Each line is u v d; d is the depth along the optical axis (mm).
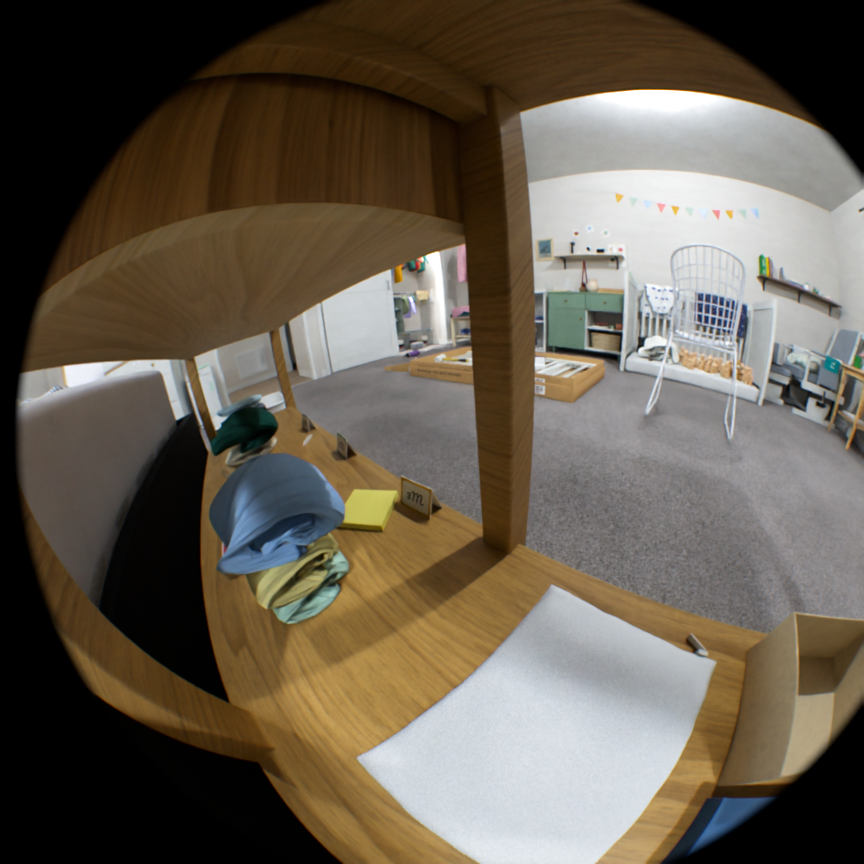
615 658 148
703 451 868
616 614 199
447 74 55
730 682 91
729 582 365
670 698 102
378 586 247
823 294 746
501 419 216
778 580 300
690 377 1754
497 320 181
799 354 1183
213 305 154
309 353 2509
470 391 1680
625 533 573
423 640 193
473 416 1298
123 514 128
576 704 127
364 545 300
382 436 1149
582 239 2465
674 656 135
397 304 3636
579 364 1946
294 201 76
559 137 1316
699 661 122
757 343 1431
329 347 2697
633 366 2065
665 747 66
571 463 878
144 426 268
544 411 1315
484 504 276
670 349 1899
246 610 184
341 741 93
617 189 1868
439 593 242
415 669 167
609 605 210
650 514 616
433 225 147
